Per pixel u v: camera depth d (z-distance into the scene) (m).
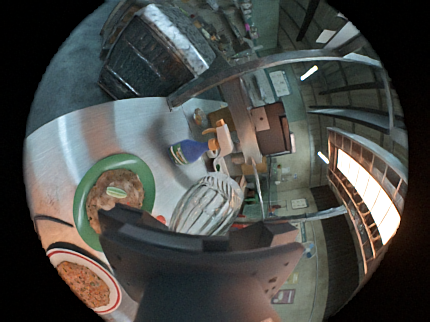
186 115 0.493
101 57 0.469
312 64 1.839
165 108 0.385
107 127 0.197
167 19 0.283
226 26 1.201
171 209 0.346
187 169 0.452
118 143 0.226
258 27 1.223
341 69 0.817
